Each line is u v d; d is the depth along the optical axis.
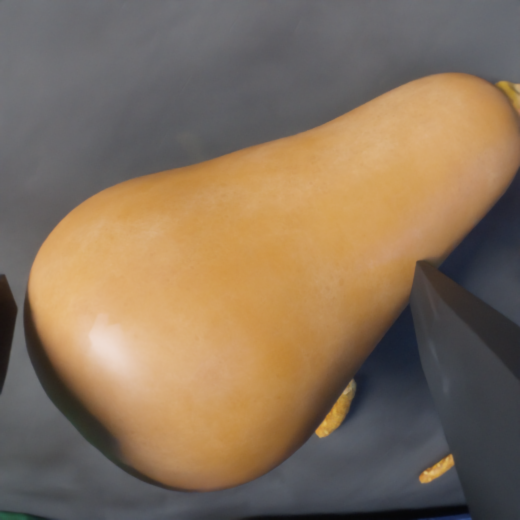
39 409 0.199
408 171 0.117
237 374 0.103
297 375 0.108
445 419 0.107
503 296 0.212
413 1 0.125
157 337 0.100
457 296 0.104
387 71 0.137
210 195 0.113
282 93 0.136
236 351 0.102
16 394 0.191
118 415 0.101
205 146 0.141
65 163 0.136
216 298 0.103
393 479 0.309
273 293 0.106
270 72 0.131
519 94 0.130
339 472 0.285
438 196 0.118
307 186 0.114
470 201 0.122
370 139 0.120
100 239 0.108
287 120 0.141
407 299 0.125
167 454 0.103
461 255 0.190
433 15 0.128
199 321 0.101
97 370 0.101
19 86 0.119
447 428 0.106
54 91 0.122
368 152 0.118
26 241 0.149
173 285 0.103
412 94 0.125
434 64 0.138
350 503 0.320
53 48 0.116
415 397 0.248
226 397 0.102
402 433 0.270
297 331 0.107
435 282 0.109
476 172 0.121
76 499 0.252
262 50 0.127
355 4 0.123
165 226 0.107
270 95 0.135
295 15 0.123
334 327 0.111
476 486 0.095
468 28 0.132
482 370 0.090
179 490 0.123
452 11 0.128
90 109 0.128
